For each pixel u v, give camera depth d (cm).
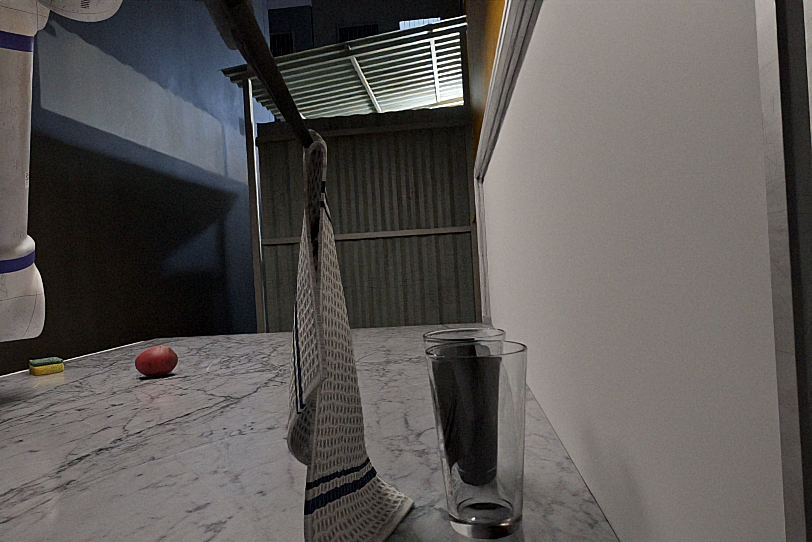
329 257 43.1
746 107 19.9
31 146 291.4
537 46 63.4
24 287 105.4
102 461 65.9
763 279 19.4
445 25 371.0
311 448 37.1
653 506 32.6
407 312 378.9
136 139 389.4
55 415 91.1
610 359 40.1
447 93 519.8
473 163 367.0
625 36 32.6
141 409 91.7
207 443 70.7
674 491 29.1
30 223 287.6
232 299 537.9
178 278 436.5
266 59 41.5
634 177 32.5
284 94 42.6
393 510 47.3
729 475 22.8
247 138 382.2
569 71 47.8
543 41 59.4
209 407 90.3
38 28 93.6
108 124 358.4
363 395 92.4
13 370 271.2
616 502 40.7
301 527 45.8
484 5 202.6
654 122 28.8
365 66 416.3
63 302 308.2
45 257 296.7
